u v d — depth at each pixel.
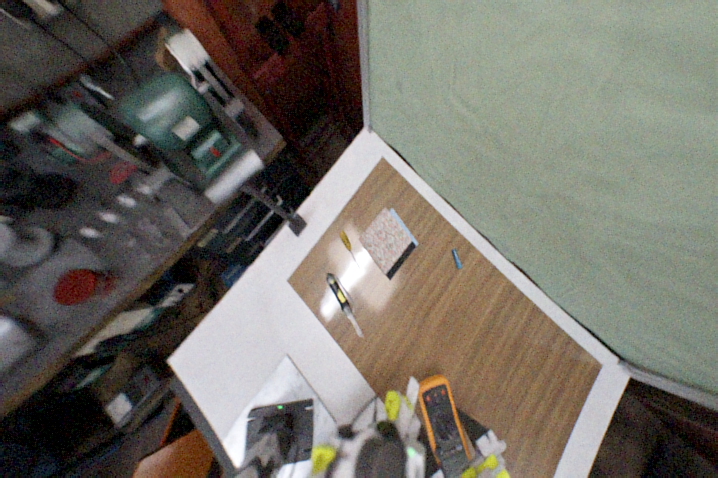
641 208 0.348
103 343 0.705
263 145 0.751
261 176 0.850
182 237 0.686
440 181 0.673
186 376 0.628
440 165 0.619
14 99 0.734
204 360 0.635
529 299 0.660
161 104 0.563
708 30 0.231
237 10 1.002
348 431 0.282
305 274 0.680
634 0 0.244
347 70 1.298
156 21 0.831
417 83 0.496
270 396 0.601
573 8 0.268
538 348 0.633
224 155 0.719
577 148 0.347
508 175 0.470
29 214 0.700
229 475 0.584
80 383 1.208
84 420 1.401
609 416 0.604
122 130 0.582
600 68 0.282
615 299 0.500
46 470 1.193
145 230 0.691
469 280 0.672
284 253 0.695
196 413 0.612
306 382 0.607
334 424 0.585
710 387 0.509
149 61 0.813
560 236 0.479
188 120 0.600
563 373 0.621
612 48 0.268
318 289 0.670
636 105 0.282
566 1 0.268
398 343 0.636
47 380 0.706
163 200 0.711
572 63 0.296
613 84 0.283
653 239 0.370
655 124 0.284
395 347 0.634
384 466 0.230
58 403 1.342
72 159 0.728
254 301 0.666
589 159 0.348
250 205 0.841
